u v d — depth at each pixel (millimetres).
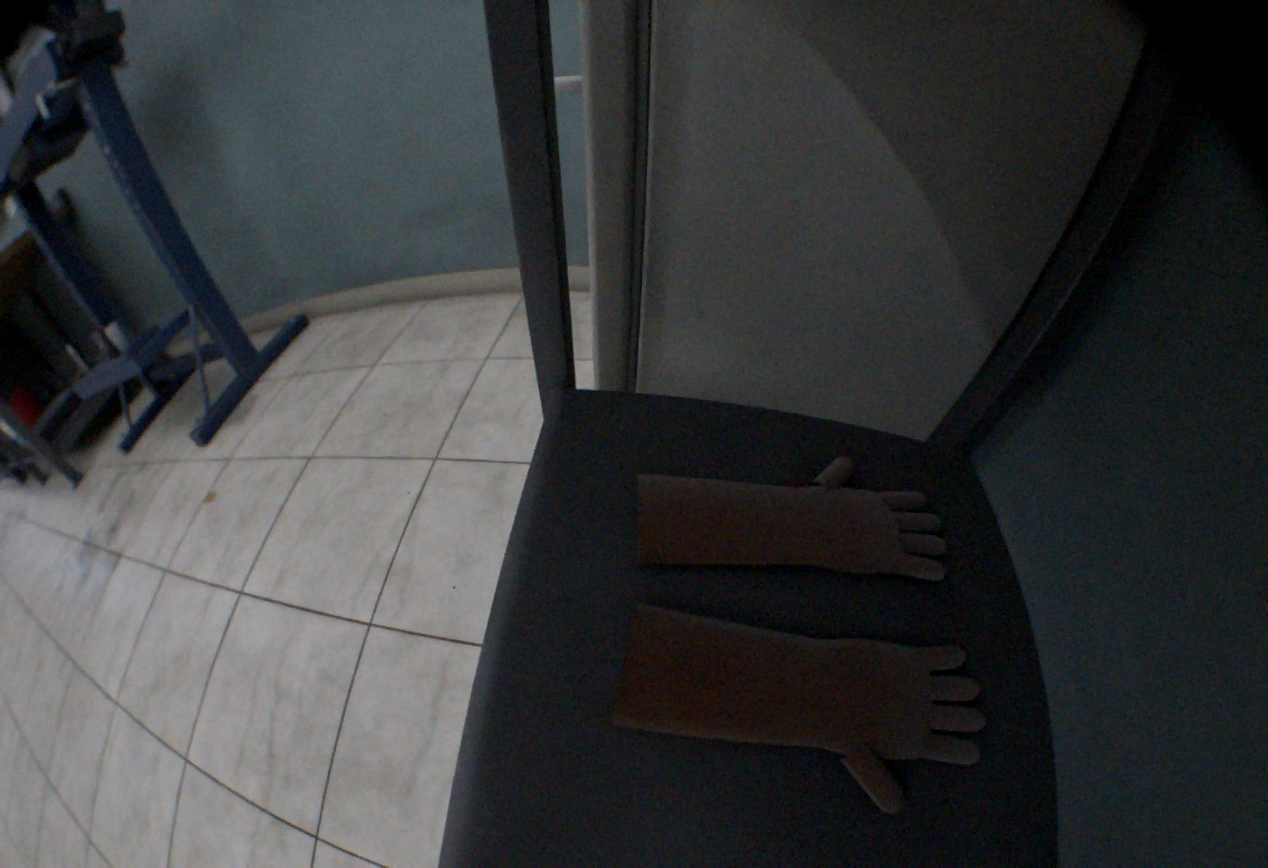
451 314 895
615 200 315
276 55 287
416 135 550
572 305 880
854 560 295
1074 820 164
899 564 293
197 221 609
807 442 386
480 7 303
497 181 666
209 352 736
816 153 228
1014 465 333
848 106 176
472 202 712
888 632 279
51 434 625
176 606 500
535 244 286
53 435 636
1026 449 311
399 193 677
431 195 690
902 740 220
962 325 325
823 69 154
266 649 466
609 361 507
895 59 119
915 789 214
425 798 379
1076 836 153
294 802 363
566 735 256
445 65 411
